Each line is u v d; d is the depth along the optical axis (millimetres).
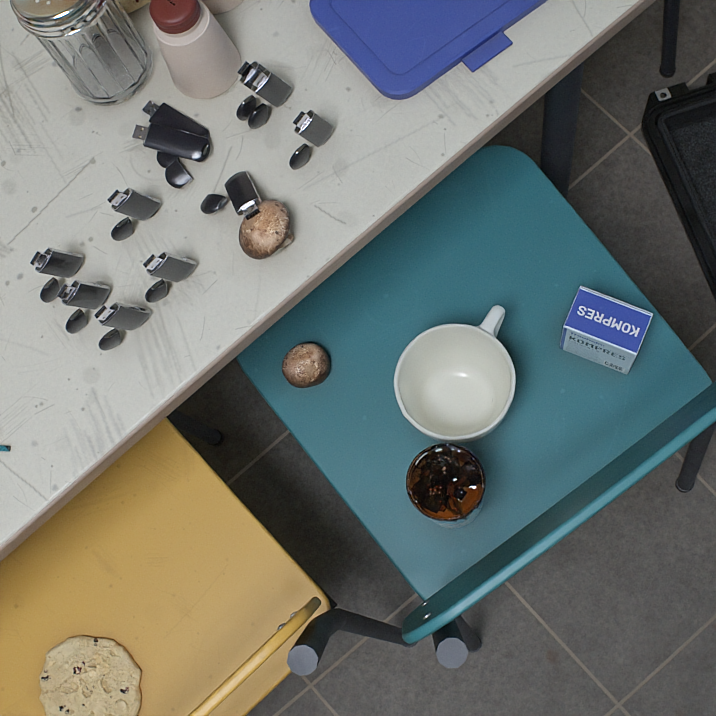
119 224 895
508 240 1178
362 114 918
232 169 920
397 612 1541
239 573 1128
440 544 1110
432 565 1106
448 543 1109
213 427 1638
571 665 1493
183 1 840
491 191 1193
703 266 1516
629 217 1637
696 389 1115
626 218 1637
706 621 1484
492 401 1126
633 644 1490
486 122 903
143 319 884
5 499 876
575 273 1160
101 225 923
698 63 1683
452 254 1182
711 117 1639
